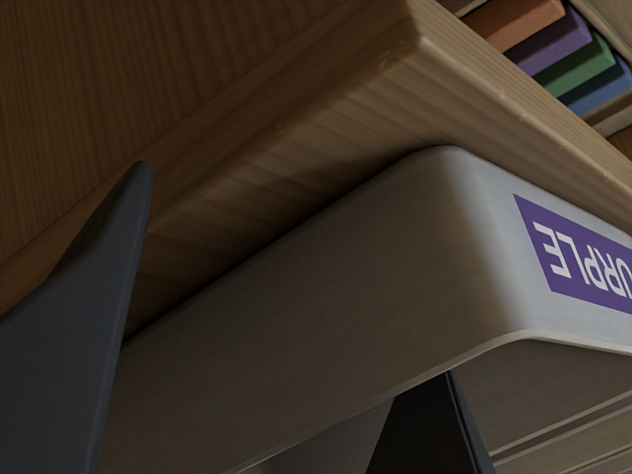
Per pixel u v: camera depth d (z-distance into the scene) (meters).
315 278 0.165
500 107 0.156
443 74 0.140
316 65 0.139
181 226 0.158
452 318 0.148
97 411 0.088
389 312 0.155
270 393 0.168
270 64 0.144
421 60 0.134
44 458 0.079
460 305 0.147
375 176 0.162
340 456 0.285
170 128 0.160
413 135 0.155
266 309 0.171
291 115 0.140
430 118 0.152
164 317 0.189
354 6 0.136
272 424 0.167
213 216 0.159
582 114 0.555
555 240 0.173
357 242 0.161
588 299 0.174
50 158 0.178
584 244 0.187
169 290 0.181
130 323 0.190
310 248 0.167
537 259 0.163
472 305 0.147
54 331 0.091
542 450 0.385
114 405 0.193
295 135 0.143
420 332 0.151
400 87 0.139
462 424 0.153
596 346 0.170
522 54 0.475
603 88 0.531
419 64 0.135
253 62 0.151
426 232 0.153
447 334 0.148
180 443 0.180
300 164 0.152
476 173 0.158
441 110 0.150
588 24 0.496
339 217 0.164
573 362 0.246
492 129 0.162
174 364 0.184
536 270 0.159
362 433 0.281
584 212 0.206
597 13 0.487
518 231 0.162
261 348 0.170
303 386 0.164
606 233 0.213
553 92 0.517
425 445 0.156
